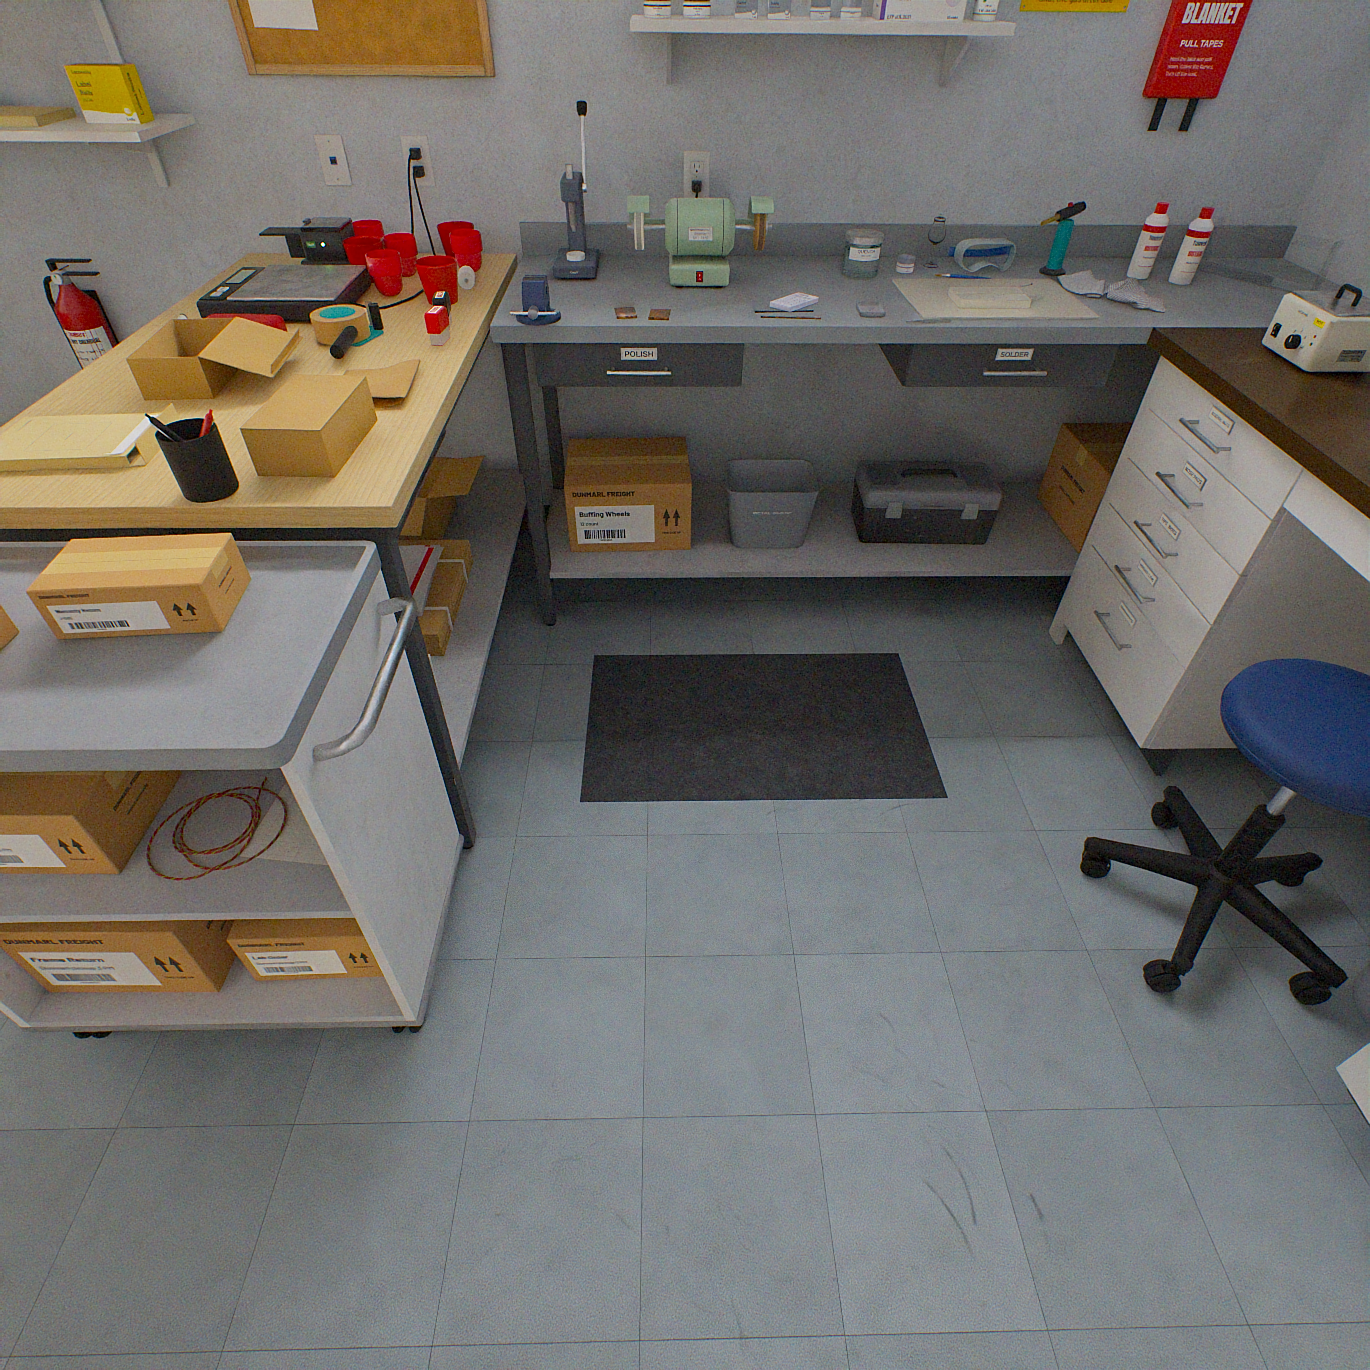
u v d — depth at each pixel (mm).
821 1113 1407
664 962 1617
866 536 2407
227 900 1164
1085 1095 1434
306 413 1253
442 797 1560
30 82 1960
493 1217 1286
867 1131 1386
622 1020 1528
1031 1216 1294
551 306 1898
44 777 1153
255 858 1218
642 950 1636
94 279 2262
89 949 1302
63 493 1218
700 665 2287
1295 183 2165
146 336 1724
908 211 2190
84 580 1026
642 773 1981
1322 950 1650
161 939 1282
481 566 2226
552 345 1867
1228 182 2160
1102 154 2110
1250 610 1652
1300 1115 1412
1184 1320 1196
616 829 1864
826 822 1884
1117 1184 1329
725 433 2612
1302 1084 1451
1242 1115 1411
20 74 1950
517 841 1836
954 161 2114
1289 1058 1486
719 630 2423
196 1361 1151
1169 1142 1378
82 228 2175
